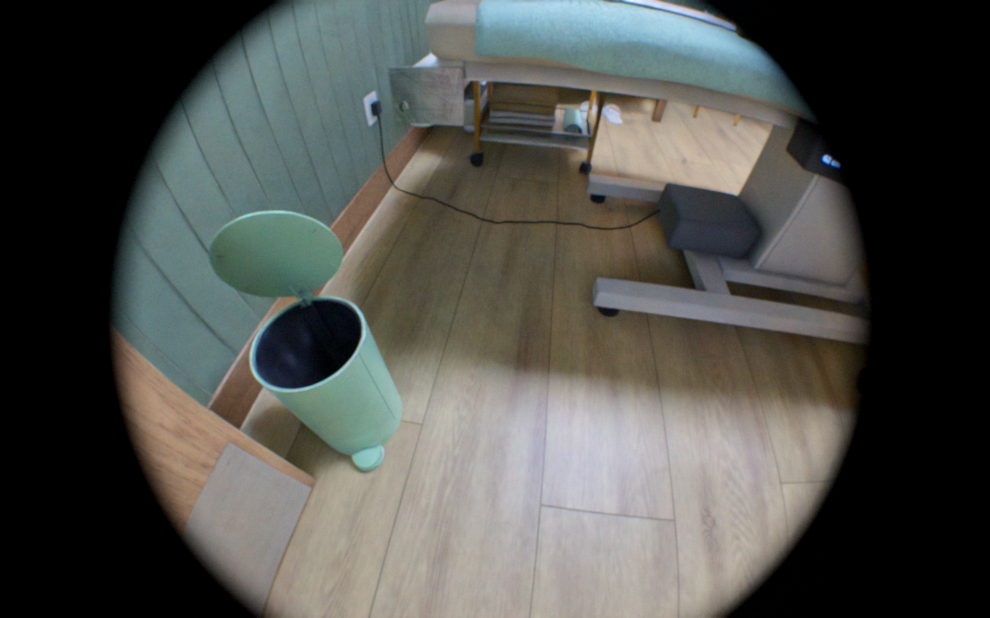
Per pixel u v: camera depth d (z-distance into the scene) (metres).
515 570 0.506
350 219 0.979
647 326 0.831
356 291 0.894
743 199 0.913
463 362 0.757
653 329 0.825
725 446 0.633
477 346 0.785
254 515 0.418
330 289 0.898
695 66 0.345
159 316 0.442
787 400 0.695
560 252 1.008
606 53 0.353
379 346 0.782
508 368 0.748
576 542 0.532
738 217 0.830
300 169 0.727
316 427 0.508
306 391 0.415
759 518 0.539
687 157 1.481
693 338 0.808
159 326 0.444
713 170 1.410
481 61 0.419
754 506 0.555
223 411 0.589
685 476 0.599
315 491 0.575
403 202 1.173
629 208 1.172
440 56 0.423
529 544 0.531
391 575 0.496
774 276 0.832
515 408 0.688
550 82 0.467
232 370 0.606
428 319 0.835
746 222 0.817
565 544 0.531
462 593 0.483
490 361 0.760
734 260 0.868
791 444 0.628
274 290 0.478
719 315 0.774
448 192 1.218
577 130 1.217
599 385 0.724
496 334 0.808
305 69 0.666
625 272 0.956
